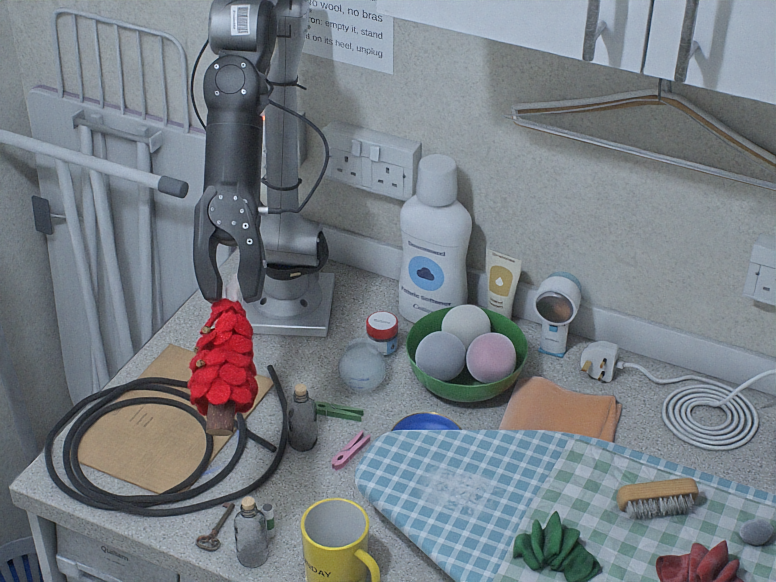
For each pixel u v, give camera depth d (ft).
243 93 4.830
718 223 5.699
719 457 5.738
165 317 7.496
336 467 5.659
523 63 5.683
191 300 6.573
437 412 5.952
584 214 5.992
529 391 5.921
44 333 8.055
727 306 5.926
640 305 6.144
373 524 5.432
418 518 5.075
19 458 8.191
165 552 5.324
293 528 5.414
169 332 6.380
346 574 5.032
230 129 4.840
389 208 6.503
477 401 5.914
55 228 7.525
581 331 6.342
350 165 6.310
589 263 6.139
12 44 7.021
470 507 5.120
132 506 5.443
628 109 5.579
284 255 6.198
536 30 4.419
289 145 5.952
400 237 6.580
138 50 6.573
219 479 5.599
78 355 8.031
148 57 6.654
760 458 5.734
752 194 5.543
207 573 5.269
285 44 5.677
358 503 5.522
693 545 4.873
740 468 5.687
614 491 5.185
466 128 6.015
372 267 6.727
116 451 5.732
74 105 6.954
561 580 4.840
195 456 5.710
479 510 5.108
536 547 4.858
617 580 4.841
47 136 7.166
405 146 6.147
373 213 6.570
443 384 5.804
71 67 6.944
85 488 5.539
